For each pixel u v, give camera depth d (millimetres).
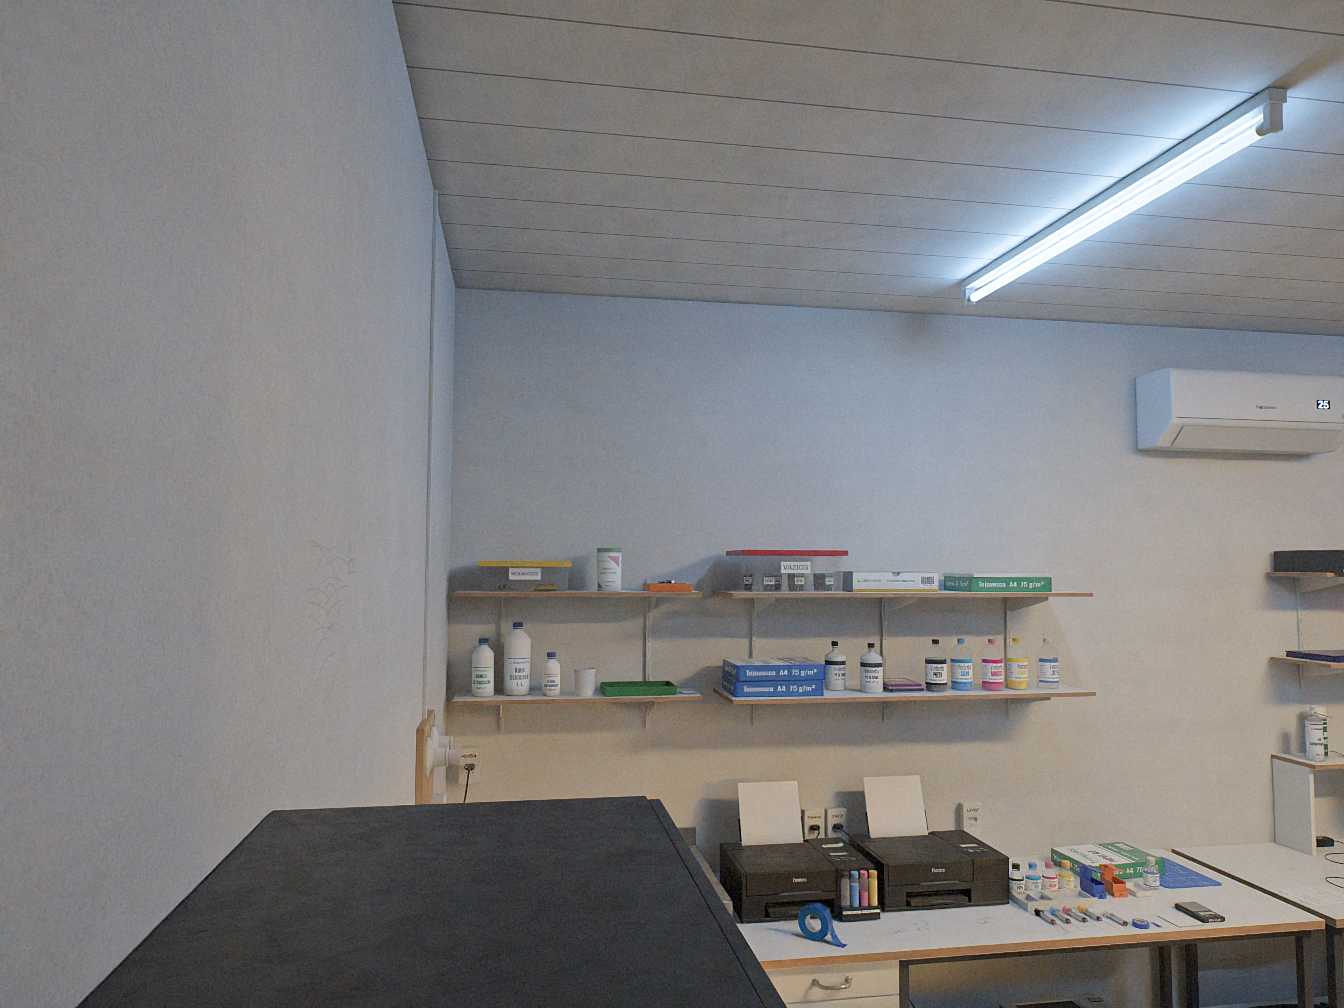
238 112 708
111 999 471
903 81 1764
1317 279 2966
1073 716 3386
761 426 3250
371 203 1343
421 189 2009
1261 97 1795
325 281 1034
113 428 498
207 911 591
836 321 3324
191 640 623
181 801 609
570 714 3072
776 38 1622
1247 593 3545
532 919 579
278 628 851
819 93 1810
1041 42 1631
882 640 3270
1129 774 3410
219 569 679
